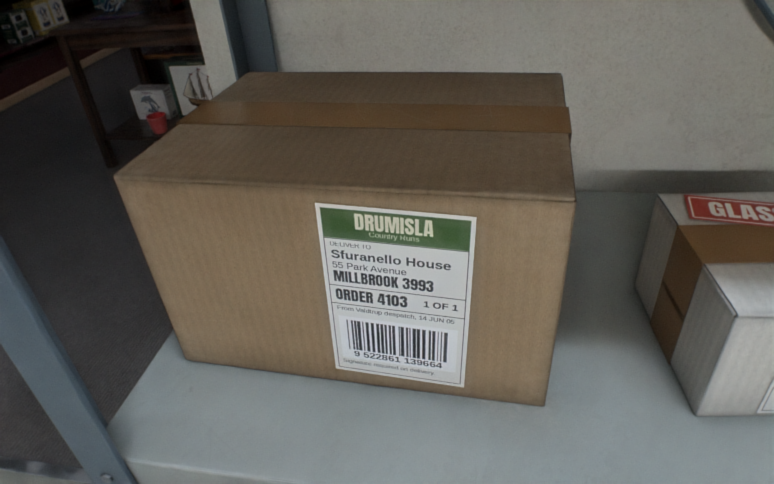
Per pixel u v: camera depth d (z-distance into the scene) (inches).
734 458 14.13
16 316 12.05
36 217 107.91
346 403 16.58
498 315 14.25
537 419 15.62
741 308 13.15
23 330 12.30
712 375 14.27
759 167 25.11
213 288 16.10
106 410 66.50
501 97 17.02
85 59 198.98
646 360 17.10
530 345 14.60
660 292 17.46
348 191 13.08
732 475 13.75
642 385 16.32
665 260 17.09
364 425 15.88
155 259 15.92
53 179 121.83
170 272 16.10
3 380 71.75
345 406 16.49
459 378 15.92
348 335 15.91
